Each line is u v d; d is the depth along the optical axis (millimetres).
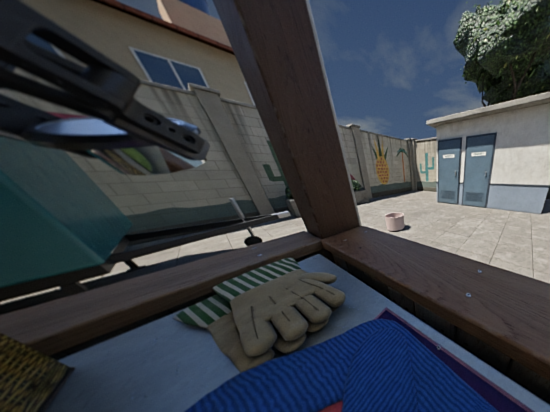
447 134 4511
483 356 250
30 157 1108
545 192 3688
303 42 353
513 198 4128
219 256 384
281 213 2555
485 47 5263
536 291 256
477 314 217
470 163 4401
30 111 99
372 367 170
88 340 222
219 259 370
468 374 168
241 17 279
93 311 235
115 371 177
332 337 209
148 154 113
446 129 4476
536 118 3315
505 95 7102
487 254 2127
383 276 311
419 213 4201
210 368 178
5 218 866
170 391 160
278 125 354
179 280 300
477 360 181
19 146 1081
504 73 5908
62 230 984
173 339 211
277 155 432
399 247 411
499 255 2097
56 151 1458
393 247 411
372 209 4742
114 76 80
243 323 201
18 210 886
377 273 322
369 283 418
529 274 1712
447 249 2283
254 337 180
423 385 157
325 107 414
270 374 166
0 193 849
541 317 211
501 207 4387
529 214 3914
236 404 147
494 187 4300
